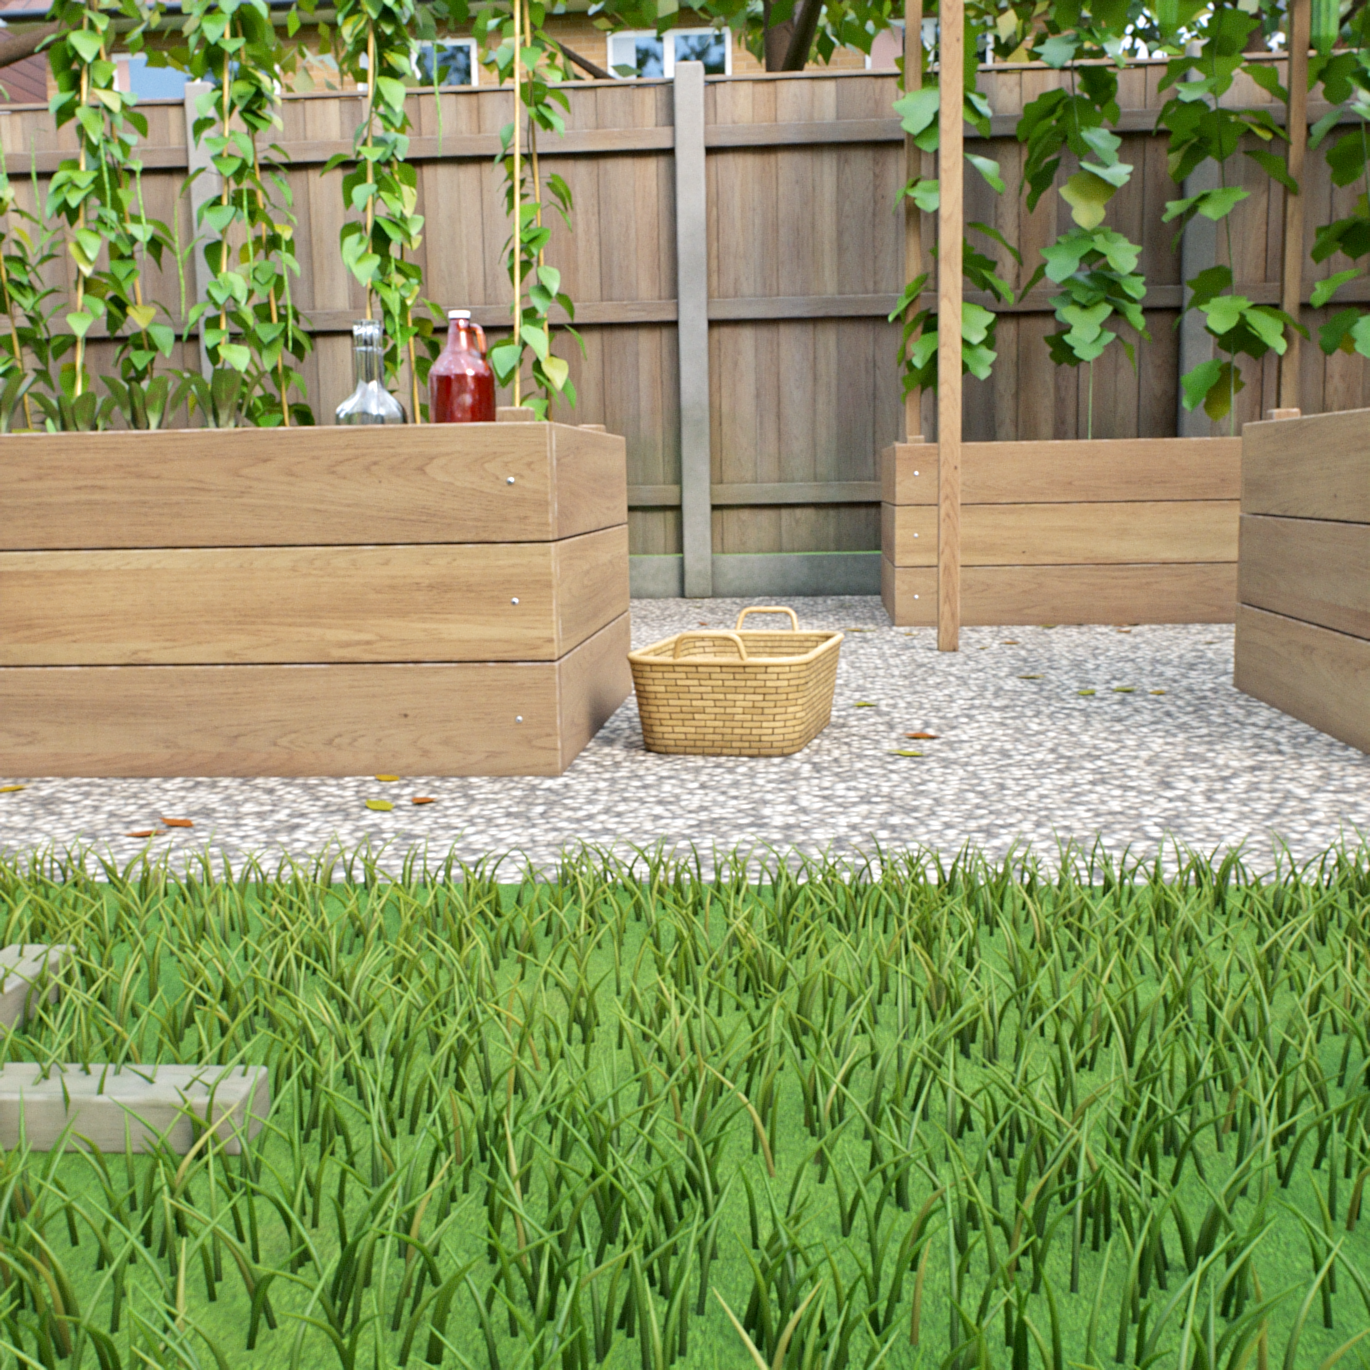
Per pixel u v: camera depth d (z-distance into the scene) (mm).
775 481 5539
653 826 1923
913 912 1381
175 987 1338
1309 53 5171
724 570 5575
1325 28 3646
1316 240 5272
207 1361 764
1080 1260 845
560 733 2256
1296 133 4826
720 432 5530
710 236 5434
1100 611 4326
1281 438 2715
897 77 5306
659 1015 1159
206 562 2256
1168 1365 744
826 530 5549
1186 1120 1024
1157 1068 979
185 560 2258
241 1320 801
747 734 2372
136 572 2267
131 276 4939
